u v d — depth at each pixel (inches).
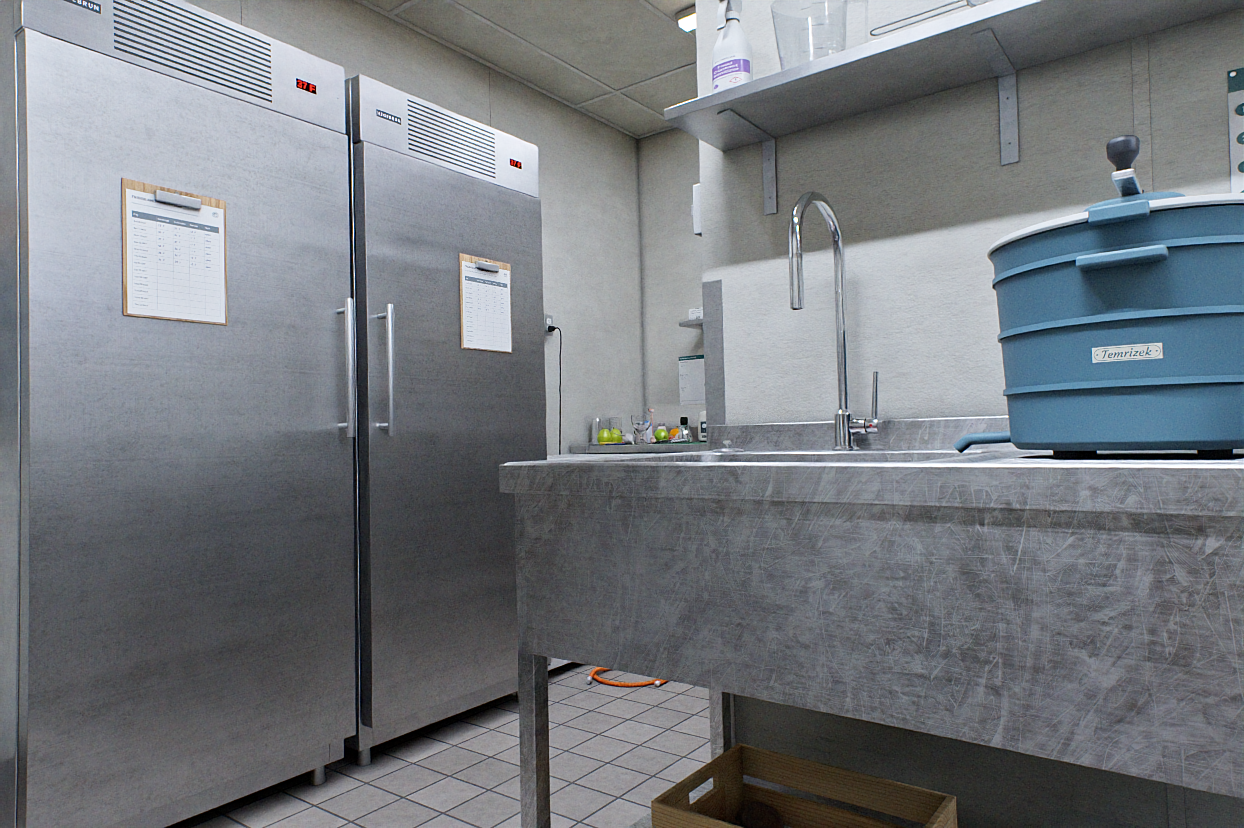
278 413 81.99
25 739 64.62
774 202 69.56
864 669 37.38
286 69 84.85
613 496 46.40
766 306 70.12
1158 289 37.55
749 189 71.27
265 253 81.59
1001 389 58.65
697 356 180.29
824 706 38.54
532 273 113.11
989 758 58.95
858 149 65.31
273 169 82.67
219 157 78.29
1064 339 40.23
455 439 100.58
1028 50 55.28
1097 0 49.19
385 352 92.70
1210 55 51.65
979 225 59.69
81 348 68.29
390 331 90.54
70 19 69.24
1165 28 52.98
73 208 68.29
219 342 77.51
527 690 51.21
